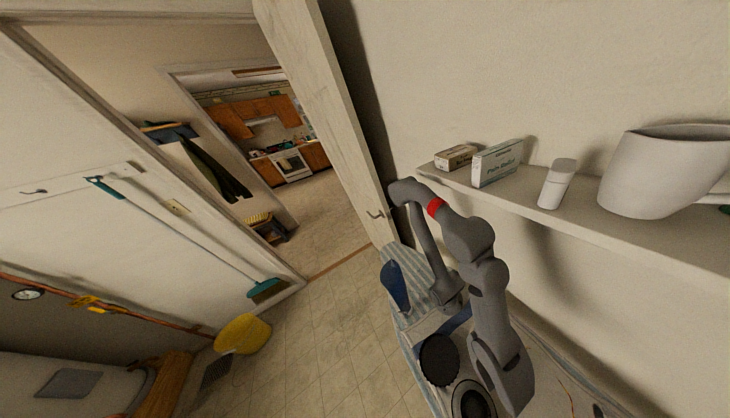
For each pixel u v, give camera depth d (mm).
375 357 1184
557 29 221
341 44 710
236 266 1355
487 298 269
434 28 354
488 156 257
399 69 499
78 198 830
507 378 264
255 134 4433
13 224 764
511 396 257
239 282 1418
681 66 169
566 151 275
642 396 378
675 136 167
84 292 964
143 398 1071
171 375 1232
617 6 181
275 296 1663
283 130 4727
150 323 1193
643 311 297
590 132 243
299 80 876
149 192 948
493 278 259
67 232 852
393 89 570
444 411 387
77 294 952
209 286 1305
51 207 799
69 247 873
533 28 238
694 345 264
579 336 440
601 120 229
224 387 1204
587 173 268
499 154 267
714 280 130
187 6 781
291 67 886
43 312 911
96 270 955
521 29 249
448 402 397
